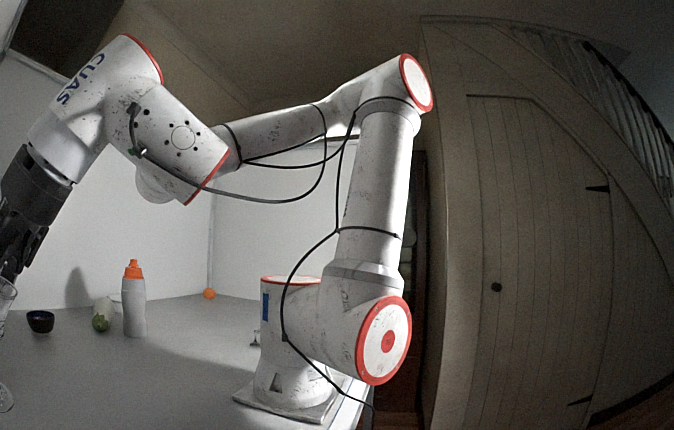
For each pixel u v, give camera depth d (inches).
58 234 22.22
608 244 33.98
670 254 25.26
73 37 40.25
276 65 73.58
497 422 34.92
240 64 71.80
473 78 46.20
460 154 45.11
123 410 9.38
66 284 22.66
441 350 41.69
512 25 44.15
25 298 15.93
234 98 85.84
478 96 46.25
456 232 43.45
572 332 33.97
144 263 37.13
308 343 12.26
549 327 35.92
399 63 15.12
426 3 46.33
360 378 10.14
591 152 36.91
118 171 32.34
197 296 46.74
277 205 50.96
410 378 57.96
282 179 51.50
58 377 8.98
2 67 10.02
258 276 49.94
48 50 39.49
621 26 26.46
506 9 41.39
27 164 4.65
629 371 25.32
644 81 37.83
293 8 50.83
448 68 47.92
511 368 36.76
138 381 13.19
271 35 60.10
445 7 46.34
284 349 14.62
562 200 38.73
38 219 5.24
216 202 55.56
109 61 6.03
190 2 44.27
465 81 46.59
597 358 30.34
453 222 43.84
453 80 47.31
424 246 62.64
